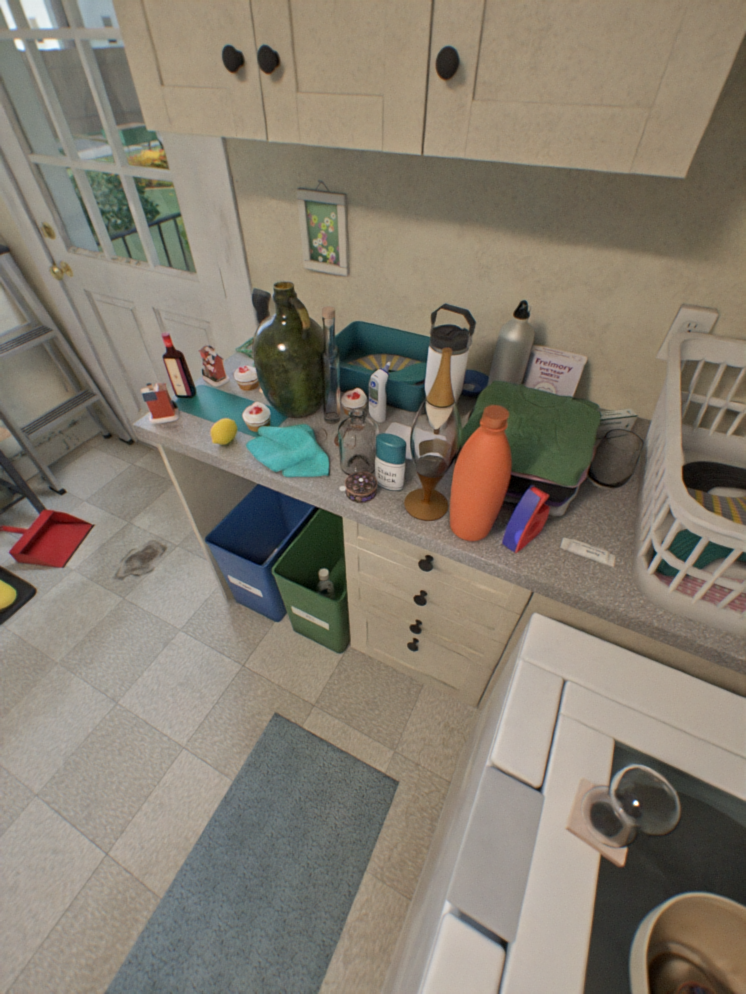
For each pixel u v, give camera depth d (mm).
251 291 1465
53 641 1705
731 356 926
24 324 2037
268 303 1378
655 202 876
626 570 828
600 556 832
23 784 1380
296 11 691
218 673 1617
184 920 1163
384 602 1233
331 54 705
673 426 720
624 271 972
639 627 772
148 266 1634
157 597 1835
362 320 1353
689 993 434
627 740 627
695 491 939
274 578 1557
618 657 713
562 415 951
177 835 1291
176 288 1628
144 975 1096
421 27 631
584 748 620
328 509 981
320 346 1031
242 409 1184
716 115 769
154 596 1839
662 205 875
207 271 1509
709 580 671
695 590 785
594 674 694
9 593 1794
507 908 508
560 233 981
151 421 1138
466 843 548
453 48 610
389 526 917
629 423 1072
